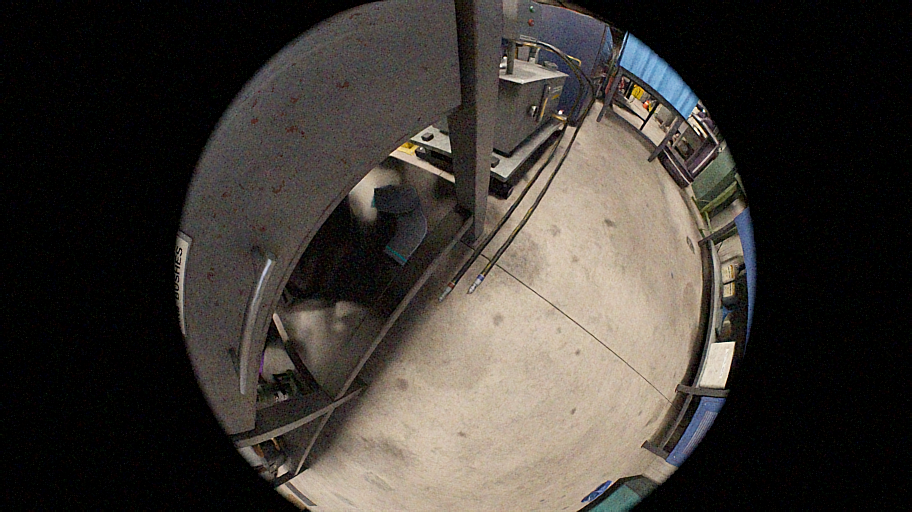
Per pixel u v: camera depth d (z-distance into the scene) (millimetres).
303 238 117
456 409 508
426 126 174
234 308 57
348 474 355
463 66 113
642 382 458
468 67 113
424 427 487
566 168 754
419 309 604
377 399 517
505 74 299
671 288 562
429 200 478
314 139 72
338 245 452
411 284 420
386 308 407
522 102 366
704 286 520
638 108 1620
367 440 456
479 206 450
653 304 555
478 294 610
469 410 506
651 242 637
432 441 468
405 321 594
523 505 290
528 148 619
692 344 433
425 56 73
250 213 55
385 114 106
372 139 117
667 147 658
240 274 60
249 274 71
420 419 497
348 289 422
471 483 388
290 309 411
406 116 125
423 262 433
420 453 448
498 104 388
